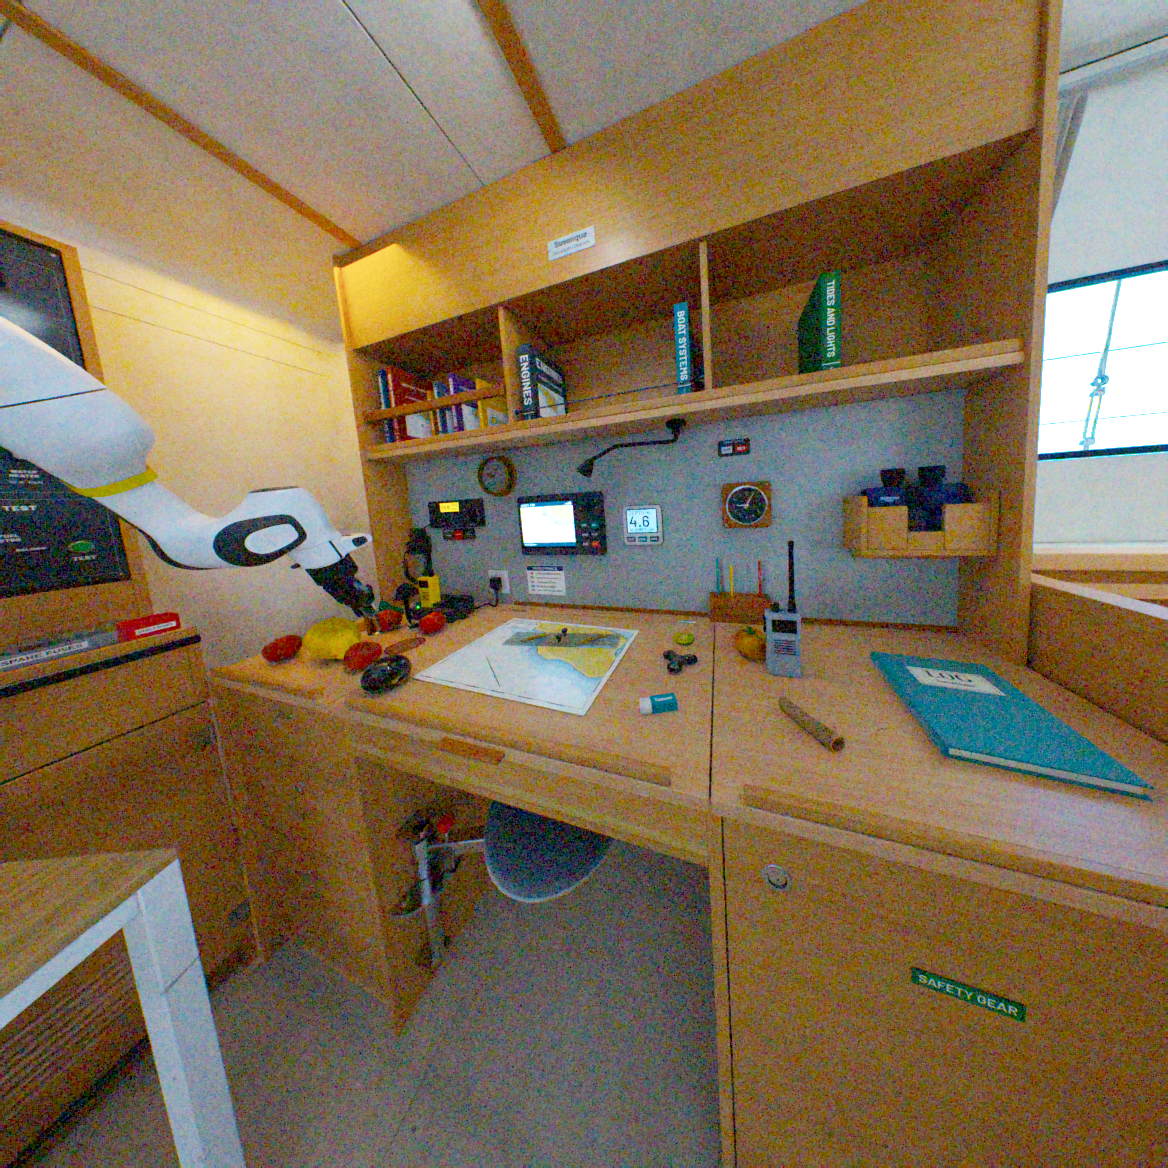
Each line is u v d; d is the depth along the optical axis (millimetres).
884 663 515
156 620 612
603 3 477
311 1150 501
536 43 515
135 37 482
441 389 953
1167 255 579
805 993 332
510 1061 571
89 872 332
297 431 1158
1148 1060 247
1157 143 569
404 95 569
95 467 389
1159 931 237
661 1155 481
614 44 521
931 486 576
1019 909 263
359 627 848
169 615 627
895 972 301
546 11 482
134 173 666
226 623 976
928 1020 296
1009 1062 278
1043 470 663
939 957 287
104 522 659
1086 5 510
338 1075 567
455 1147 497
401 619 854
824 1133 342
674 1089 534
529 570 957
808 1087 342
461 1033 605
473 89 566
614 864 870
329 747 572
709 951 693
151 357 863
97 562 650
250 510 517
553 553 903
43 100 546
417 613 895
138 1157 504
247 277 968
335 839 600
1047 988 263
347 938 626
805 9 496
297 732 602
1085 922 250
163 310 885
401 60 524
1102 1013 253
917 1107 308
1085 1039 259
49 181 671
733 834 338
